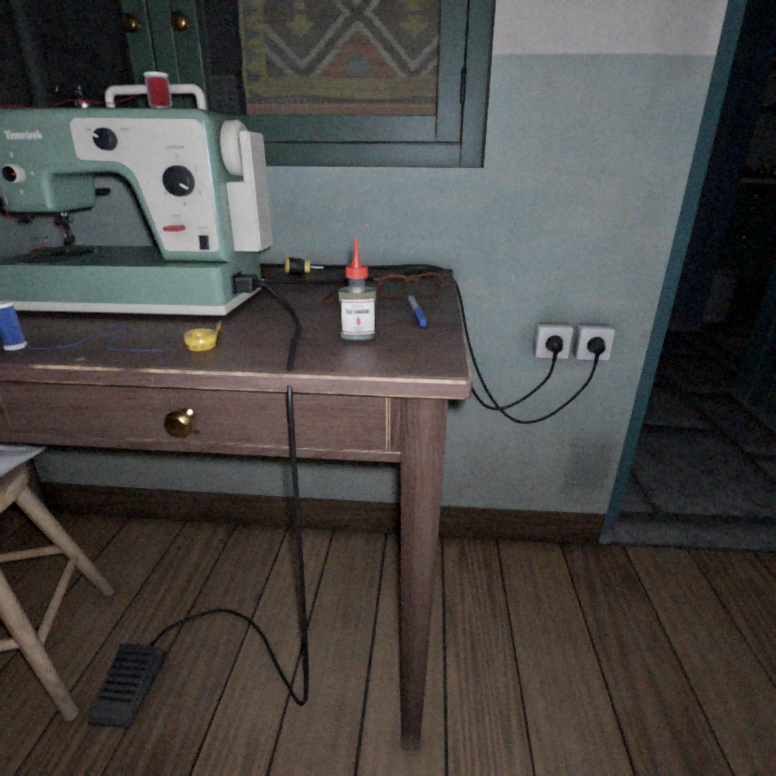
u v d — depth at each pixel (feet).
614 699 3.098
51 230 3.515
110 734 2.871
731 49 2.764
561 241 3.292
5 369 1.774
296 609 3.725
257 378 1.711
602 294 3.422
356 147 3.293
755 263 12.680
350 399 1.860
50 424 2.018
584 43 2.806
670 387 7.528
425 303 2.569
